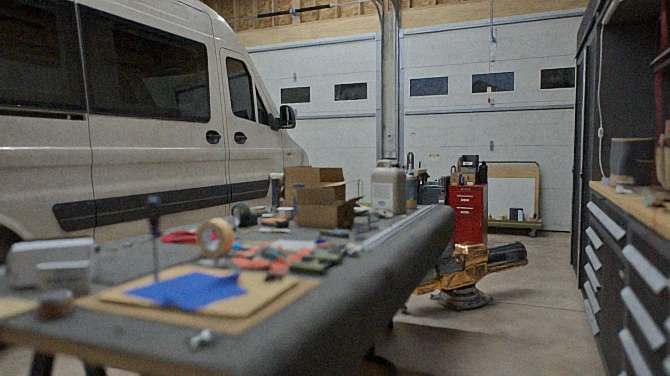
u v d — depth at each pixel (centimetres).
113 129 323.4
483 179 477.1
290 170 252.6
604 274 242.8
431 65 693.3
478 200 442.2
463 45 672.8
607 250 235.0
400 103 716.3
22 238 266.5
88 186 305.8
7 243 290.1
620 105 296.2
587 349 265.7
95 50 313.7
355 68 741.7
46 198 278.8
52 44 437.2
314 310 106.7
